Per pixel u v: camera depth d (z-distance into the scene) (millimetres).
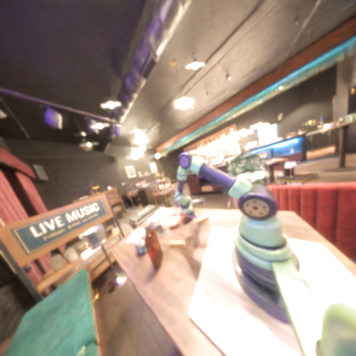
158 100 2673
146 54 1348
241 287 256
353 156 2275
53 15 989
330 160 2493
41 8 932
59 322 523
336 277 218
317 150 3934
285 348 162
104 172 4009
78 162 3325
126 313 782
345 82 2427
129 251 568
